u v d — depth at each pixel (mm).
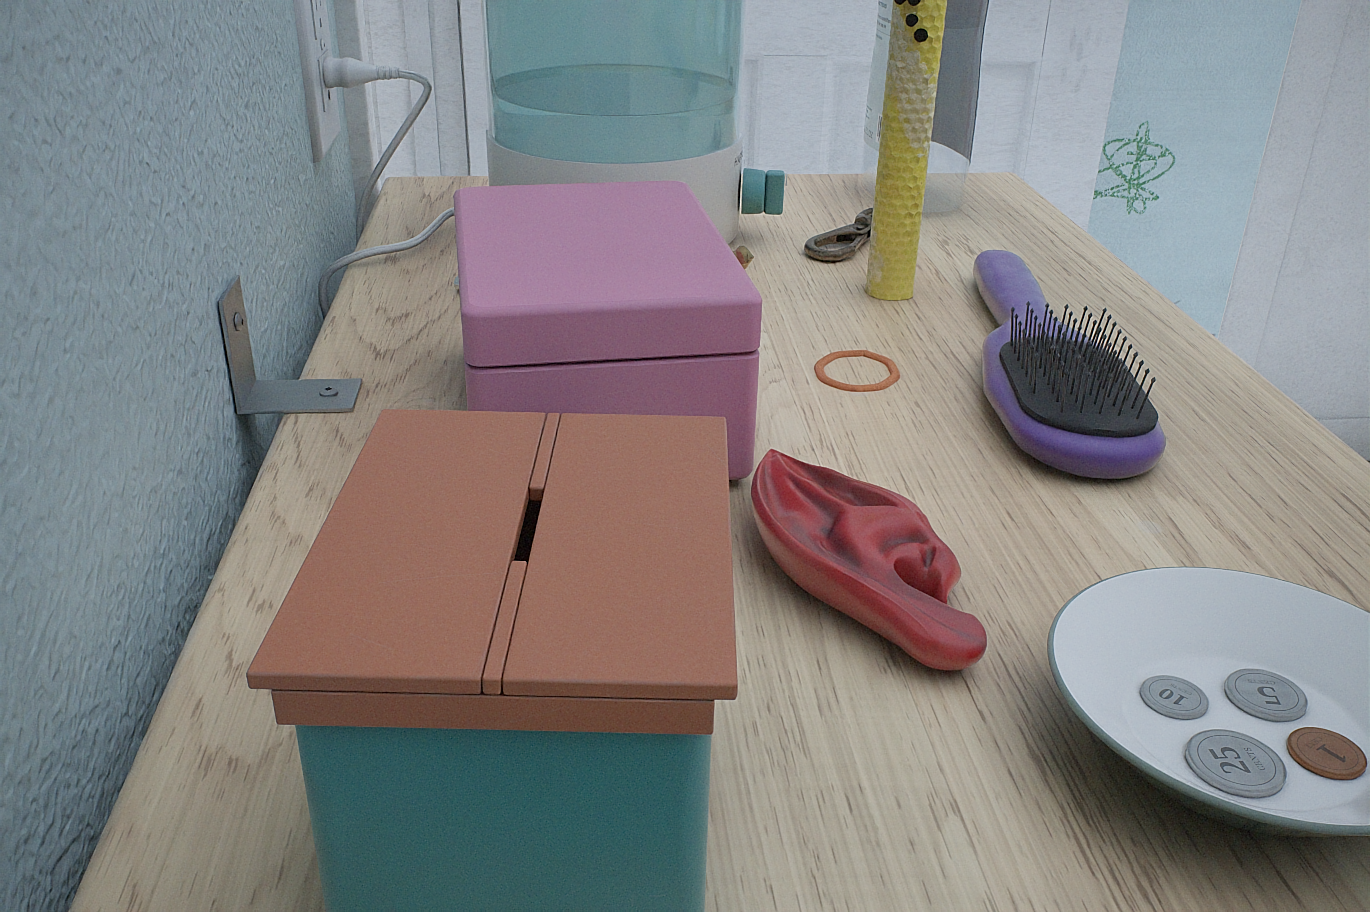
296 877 293
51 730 323
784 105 1729
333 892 251
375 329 590
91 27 365
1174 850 305
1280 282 2175
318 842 246
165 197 427
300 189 647
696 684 219
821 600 391
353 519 265
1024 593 403
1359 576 416
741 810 314
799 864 299
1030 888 294
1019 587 406
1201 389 546
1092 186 1809
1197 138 2004
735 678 220
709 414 441
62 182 340
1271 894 294
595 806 238
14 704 303
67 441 339
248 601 391
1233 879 297
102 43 373
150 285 409
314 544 256
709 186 664
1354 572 418
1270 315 2204
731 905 287
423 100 705
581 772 234
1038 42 1707
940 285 658
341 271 759
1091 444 463
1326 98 2023
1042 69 1724
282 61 614
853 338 591
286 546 420
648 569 250
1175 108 1977
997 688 360
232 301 498
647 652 226
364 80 691
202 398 464
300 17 647
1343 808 305
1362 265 2173
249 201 542
